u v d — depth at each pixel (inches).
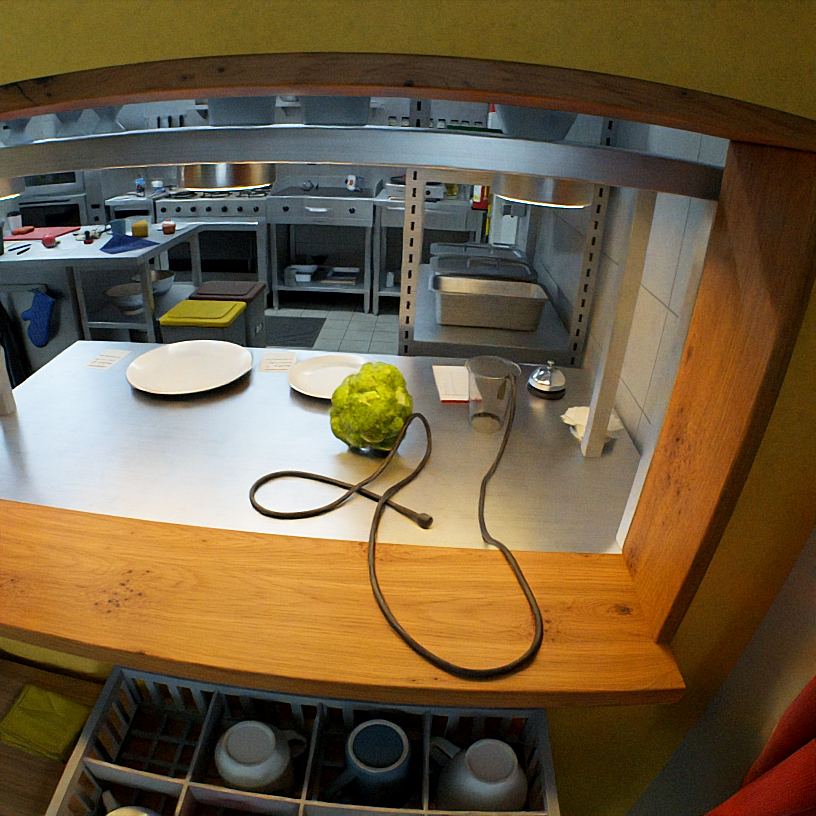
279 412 40.36
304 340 151.17
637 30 12.05
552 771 19.83
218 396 42.02
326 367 46.77
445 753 24.23
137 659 20.26
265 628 22.01
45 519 26.40
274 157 19.60
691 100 12.30
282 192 164.13
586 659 21.31
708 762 24.04
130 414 38.87
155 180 178.93
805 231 13.66
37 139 175.36
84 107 16.49
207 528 27.16
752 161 16.22
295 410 40.74
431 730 25.33
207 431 37.49
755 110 12.23
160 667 20.39
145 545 25.63
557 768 28.51
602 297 49.90
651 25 11.95
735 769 21.56
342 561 25.85
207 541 26.33
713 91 12.61
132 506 29.88
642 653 21.53
